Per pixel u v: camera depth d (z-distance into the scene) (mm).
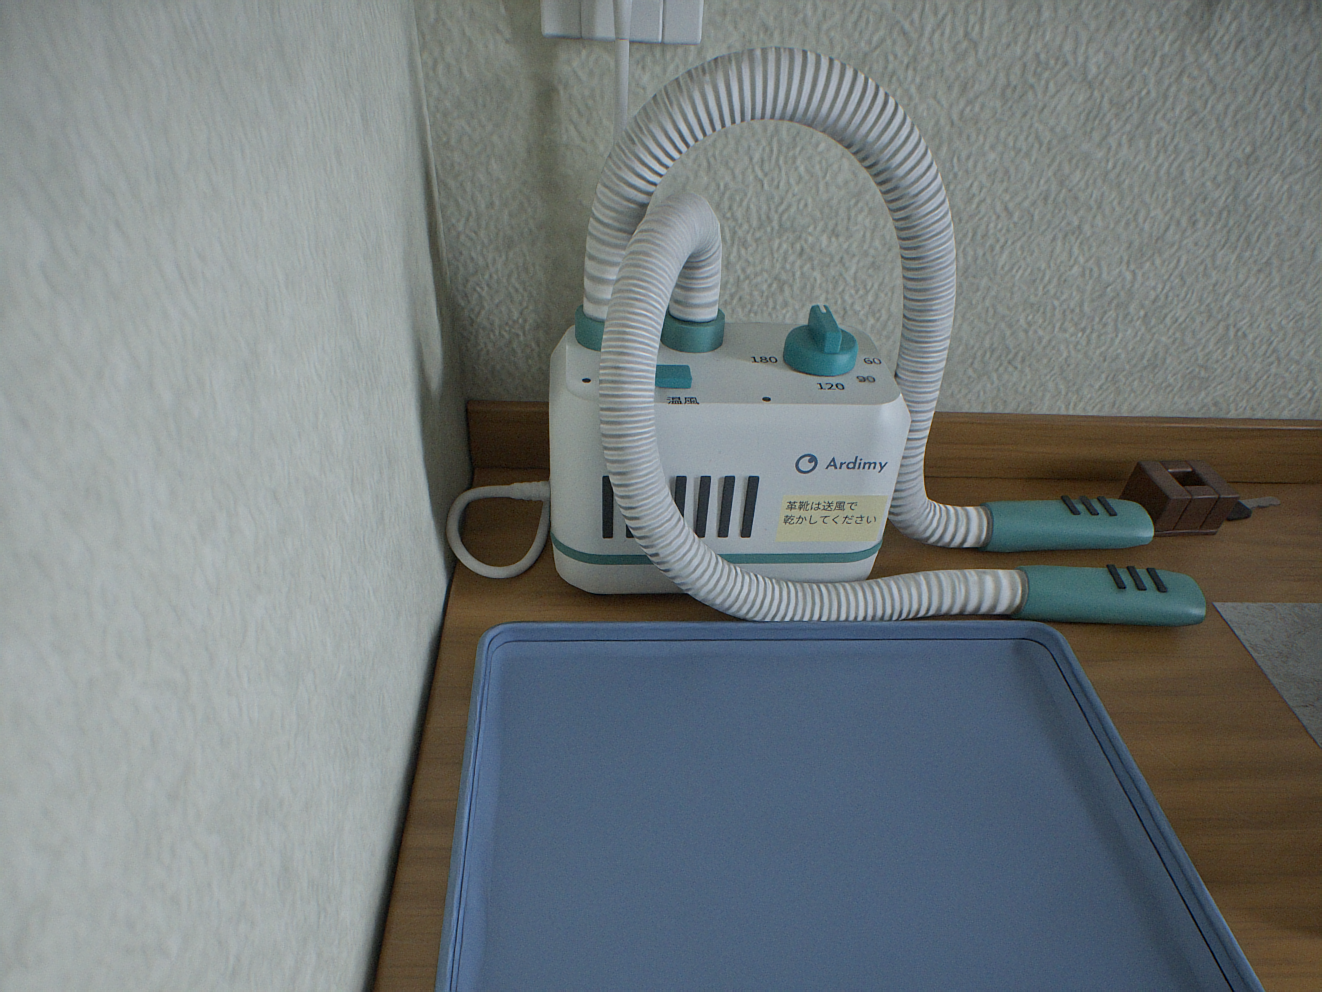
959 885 329
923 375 401
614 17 358
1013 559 482
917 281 375
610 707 385
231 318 189
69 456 132
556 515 407
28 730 123
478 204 425
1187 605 428
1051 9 377
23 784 122
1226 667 427
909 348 397
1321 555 498
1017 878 332
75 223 134
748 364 393
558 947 304
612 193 351
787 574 427
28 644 123
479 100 393
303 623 235
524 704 384
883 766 368
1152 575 433
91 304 138
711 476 383
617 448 347
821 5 373
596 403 362
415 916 314
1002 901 325
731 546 411
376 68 309
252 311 201
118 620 146
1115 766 367
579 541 406
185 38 170
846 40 382
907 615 427
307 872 238
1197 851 349
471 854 325
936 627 417
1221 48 390
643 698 389
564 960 300
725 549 412
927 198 351
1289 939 323
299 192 231
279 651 218
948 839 343
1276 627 450
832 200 429
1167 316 479
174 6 165
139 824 152
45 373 127
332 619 260
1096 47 388
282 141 219
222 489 185
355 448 283
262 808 207
